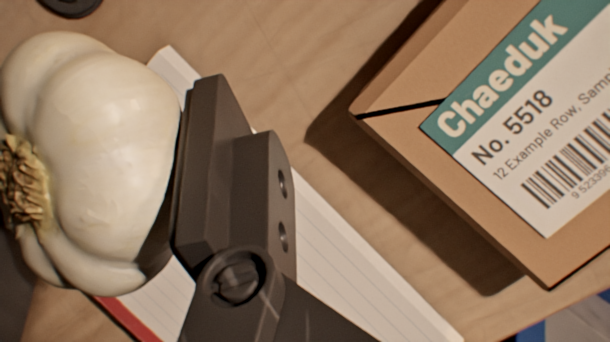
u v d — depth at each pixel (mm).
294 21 324
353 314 368
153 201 119
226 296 102
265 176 122
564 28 256
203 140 120
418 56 278
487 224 299
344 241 351
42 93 119
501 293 351
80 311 445
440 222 344
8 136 126
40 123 119
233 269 104
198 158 117
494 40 266
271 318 100
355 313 367
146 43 351
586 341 1008
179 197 114
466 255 348
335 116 337
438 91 281
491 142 282
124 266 127
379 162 341
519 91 270
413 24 308
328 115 338
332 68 328
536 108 271
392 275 358
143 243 123
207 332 98
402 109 289
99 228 119
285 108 343
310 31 323
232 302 102
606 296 1081
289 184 136
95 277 127
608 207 280
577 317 998
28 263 136
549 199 285
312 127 343
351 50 321
